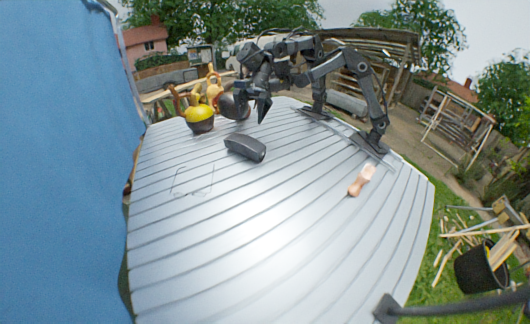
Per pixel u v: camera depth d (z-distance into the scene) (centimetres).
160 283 18.8
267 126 67.9
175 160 46.6
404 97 622.8
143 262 20.3
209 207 33.4
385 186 39.2
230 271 22.4
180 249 24.5
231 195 36.7
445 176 147.7
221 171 43.4
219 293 18.9
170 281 19.0
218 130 63.9
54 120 10.0
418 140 251.4
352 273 21.0
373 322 12.5
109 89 33.6
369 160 50.1
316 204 35.0
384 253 22.9
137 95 55.6
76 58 14.2
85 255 11.0
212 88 69.0
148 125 67.0
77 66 15.3
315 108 77.4
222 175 42.1
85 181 17.0
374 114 46.8
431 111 474.6
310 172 44.3
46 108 7.8
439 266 53.6
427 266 60.0
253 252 25.7
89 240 13.1
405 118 389.0
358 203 34.7
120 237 21.5
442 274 48.0
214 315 15.7
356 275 21.3
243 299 18.4
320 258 24.4
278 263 24.0
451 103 371.2
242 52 33.8
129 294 24.5
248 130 64.2
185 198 34.8
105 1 15.9
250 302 18.1
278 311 16.9
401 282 16.7
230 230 30.3
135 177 38.8
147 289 16.4
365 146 53.5
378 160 49.8
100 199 20.1
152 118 231.6
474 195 101.9
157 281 18.2
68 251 8.0
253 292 19.5
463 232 54.9
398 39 283.5
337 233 29.5
